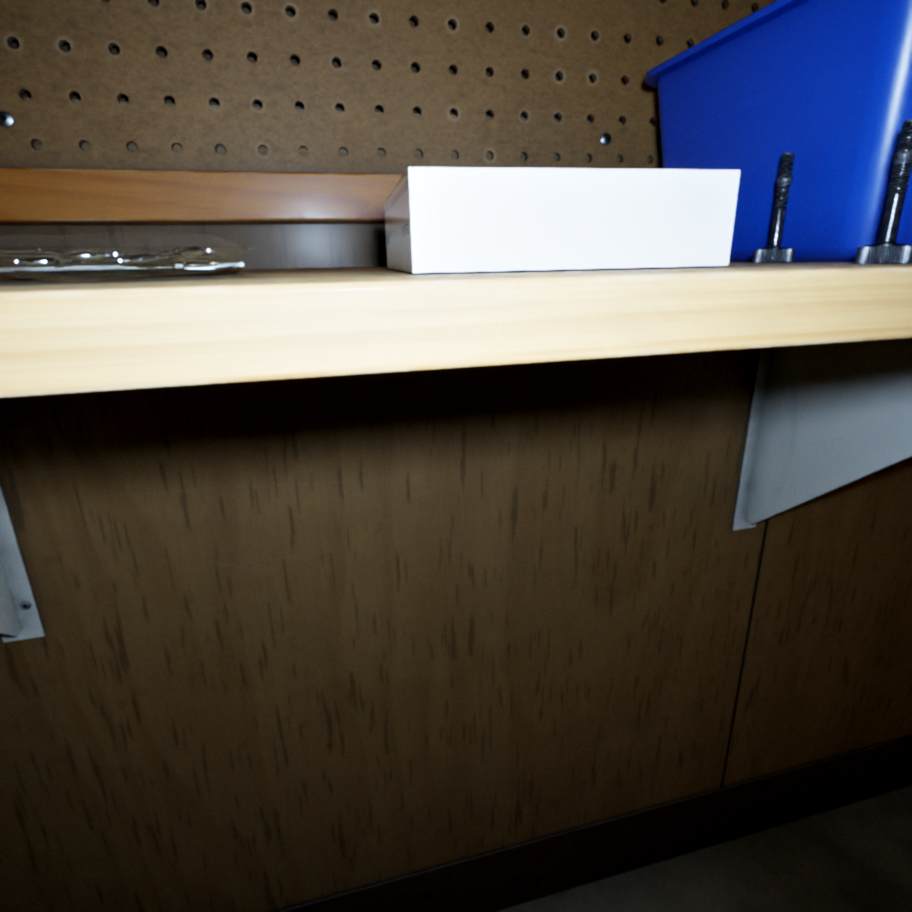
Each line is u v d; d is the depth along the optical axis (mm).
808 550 635
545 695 601
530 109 397
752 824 761
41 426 402
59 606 444
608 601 584
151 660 477
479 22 373
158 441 425
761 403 553
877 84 223
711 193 189
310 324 132
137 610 461
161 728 498
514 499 519
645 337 155
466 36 374
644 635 611
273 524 468
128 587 453
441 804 611
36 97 328
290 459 455
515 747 613
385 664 538
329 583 497
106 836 518
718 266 215
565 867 690
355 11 354
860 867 724
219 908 577
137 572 451
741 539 604
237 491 452
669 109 341
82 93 332
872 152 231
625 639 606
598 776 660
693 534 585
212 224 391
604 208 184
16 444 402
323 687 528
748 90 282
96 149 342
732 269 172
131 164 349
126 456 423
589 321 149
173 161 354
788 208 274
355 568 499
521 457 507
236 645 492
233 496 452
